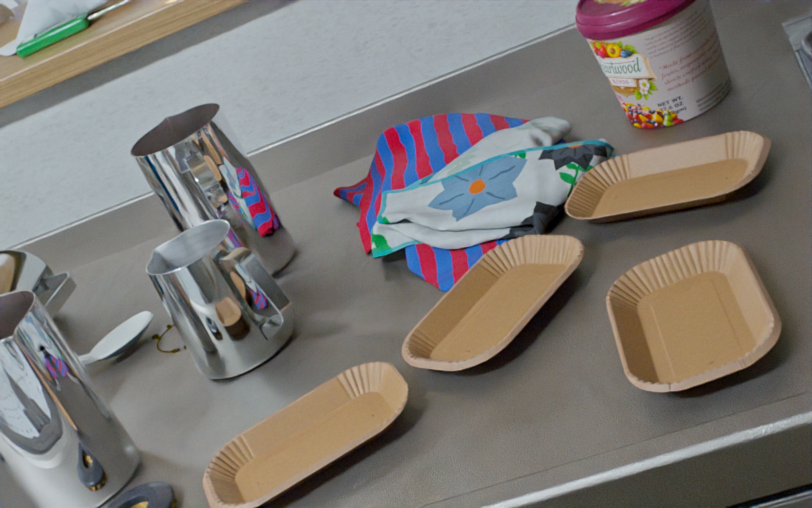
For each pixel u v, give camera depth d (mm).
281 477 935
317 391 987
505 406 889
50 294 1368
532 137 1152
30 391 967
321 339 1089
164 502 957
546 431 845
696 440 765
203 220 1200
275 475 941
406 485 862
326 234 1268
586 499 783
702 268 921
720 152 1046
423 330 1000
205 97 1391
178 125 1257
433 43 1338
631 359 847
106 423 1016
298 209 1354
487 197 1126
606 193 1084
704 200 985
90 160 1441
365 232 1205
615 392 848
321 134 1389
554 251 1024
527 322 940
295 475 900
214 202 1148
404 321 1052
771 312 818
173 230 1464
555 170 1112
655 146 1119
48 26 1423
